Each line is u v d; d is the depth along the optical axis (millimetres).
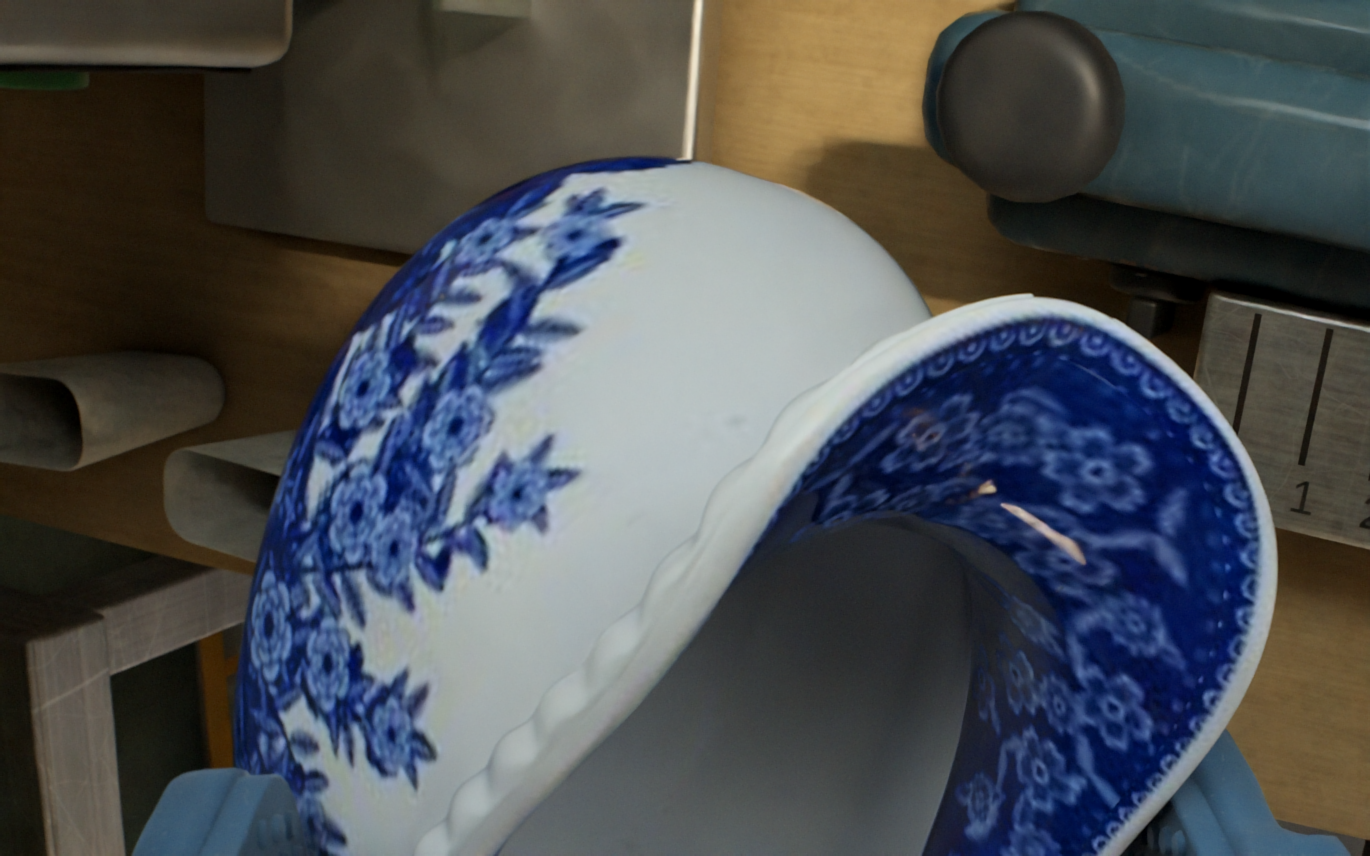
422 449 155
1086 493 135
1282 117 375
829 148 520
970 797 175
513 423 151
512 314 156
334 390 166
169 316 606
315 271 583
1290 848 149
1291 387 445
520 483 148
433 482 153
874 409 114
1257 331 442
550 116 517
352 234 549
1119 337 126
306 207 551
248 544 542
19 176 606
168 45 299
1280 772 544
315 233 553
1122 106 360
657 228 162
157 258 599
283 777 168
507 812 125
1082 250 451
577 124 516
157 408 570
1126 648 147
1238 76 378
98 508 643
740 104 523
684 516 139
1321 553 519
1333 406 443
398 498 155
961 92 358
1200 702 145
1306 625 527
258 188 553
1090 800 159
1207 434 131
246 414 609
